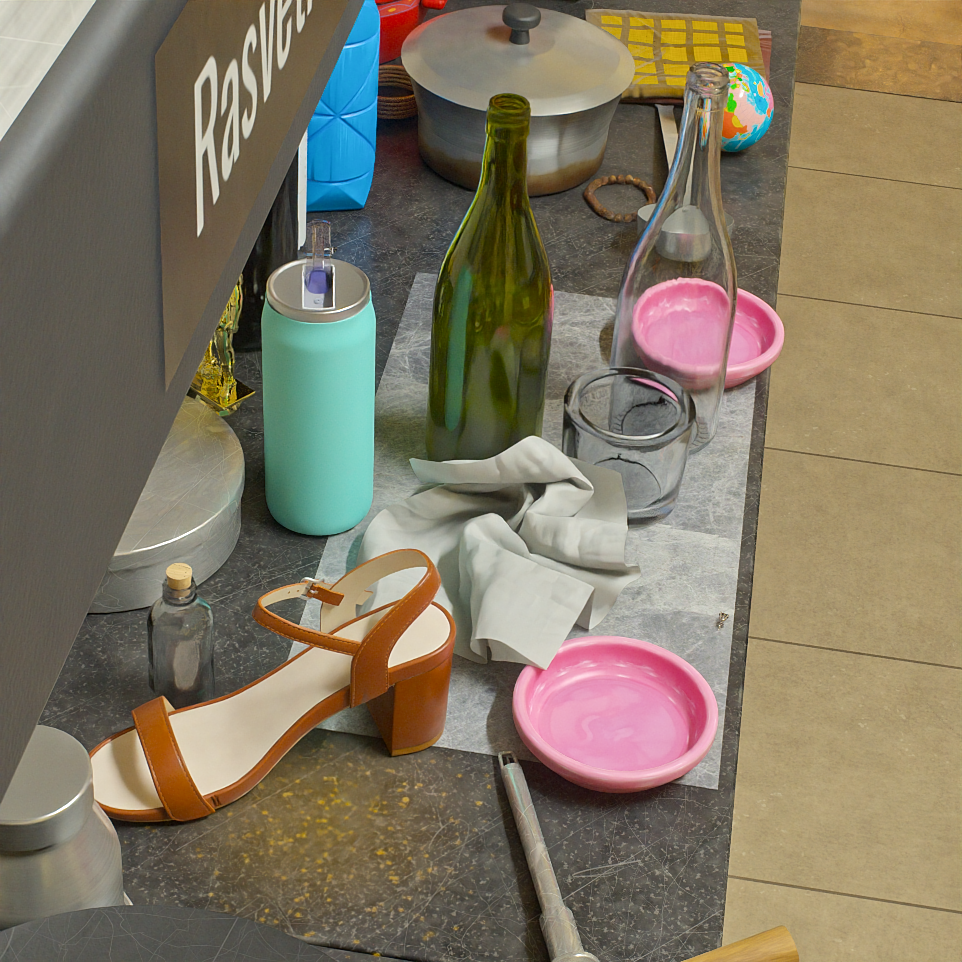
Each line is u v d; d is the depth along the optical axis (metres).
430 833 1.262
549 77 1.792
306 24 0.319
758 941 0.992
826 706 2.623
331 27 0.339
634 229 1.807
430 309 1.693
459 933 1.205
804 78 3.910
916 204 3.584
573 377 1.632
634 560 1.468
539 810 1.282
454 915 1.215
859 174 3.651
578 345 1.666
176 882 1.221
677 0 2.157
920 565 2.845
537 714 1.330
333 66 0.349
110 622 1.387
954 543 2.886
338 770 1.298
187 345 0.272
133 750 1.281
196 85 0.257
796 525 2.895
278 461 1.434
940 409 3.127
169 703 1.302
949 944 2.341
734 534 1.497
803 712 2.612
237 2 0.272
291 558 1.448
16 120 0.206
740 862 2.415
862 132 3.768
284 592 1.258
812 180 3.625
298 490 1.439
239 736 1.284
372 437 1.447
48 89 0.212
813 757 2.553
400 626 1.245
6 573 0.211
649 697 1.350
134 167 0.237
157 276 0.254
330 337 1.367
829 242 3.472
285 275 1.391
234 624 1.393
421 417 1.581
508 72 1.792
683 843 1.269
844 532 2.890
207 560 1.414
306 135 1.697
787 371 3.178
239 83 0.280
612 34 2.057
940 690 2.658
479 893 1.229
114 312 0.237
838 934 2.342
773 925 2.347
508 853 1.254
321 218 1.790
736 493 1.533
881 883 2.404
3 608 0.212
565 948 1.170
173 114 0.248
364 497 1.463
